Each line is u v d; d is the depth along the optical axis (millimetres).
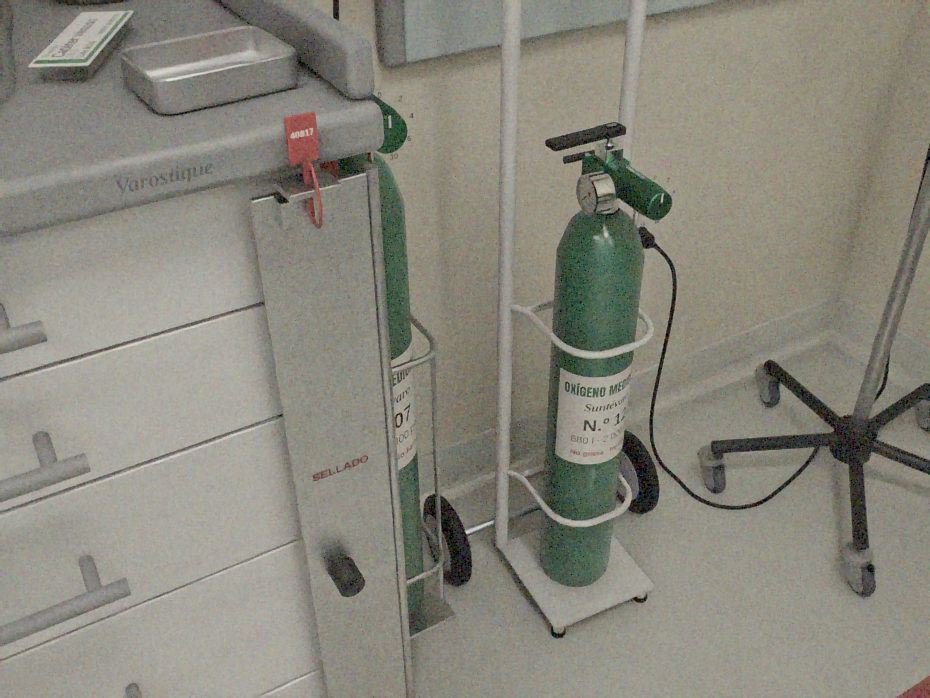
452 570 1441
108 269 535
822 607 1454
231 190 549
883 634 1412
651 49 1401
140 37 646
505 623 1436
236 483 666
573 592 1438
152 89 516
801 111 1646
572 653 1390
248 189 554
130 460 610
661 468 1715
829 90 1656
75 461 542
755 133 1614
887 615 1441
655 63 1419
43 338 490
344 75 534
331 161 599
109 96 553
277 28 611
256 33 590
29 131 510
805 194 1774
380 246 597
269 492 686
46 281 520
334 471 673
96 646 677
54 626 648
